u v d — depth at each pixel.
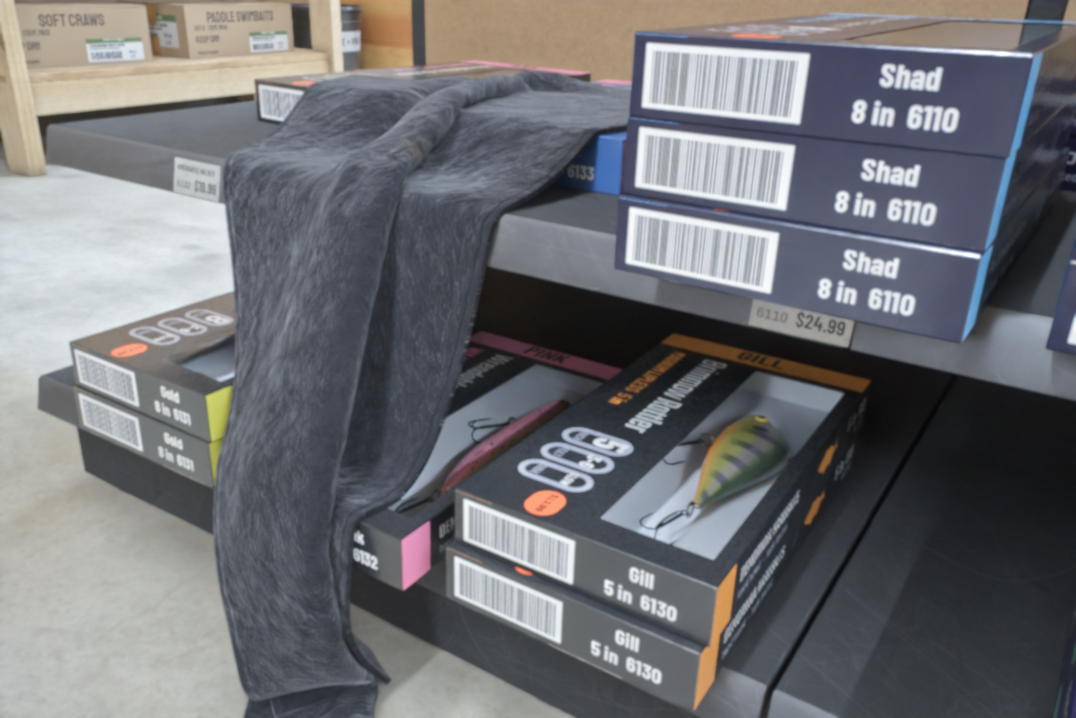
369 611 0.723
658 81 0.424
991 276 0.413
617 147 0.606
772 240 0.413
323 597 0.577
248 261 0.663
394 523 0.571
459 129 0.651
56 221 1.772
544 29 1.063
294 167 0.652
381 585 0.704
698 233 0.433
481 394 0.747
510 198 0.570
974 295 0.379
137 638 0.702
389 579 0.573
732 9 0.938
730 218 0.421
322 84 0.787
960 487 0.707
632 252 0.456
